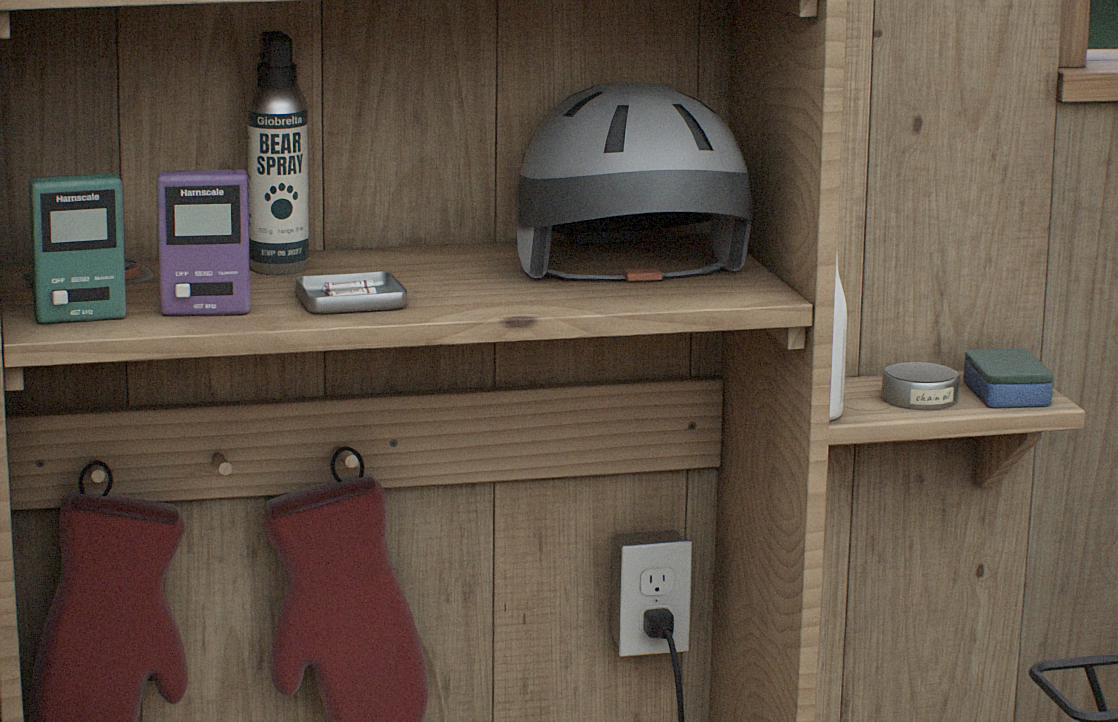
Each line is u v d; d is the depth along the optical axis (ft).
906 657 8.609
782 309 7.187
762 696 7.880
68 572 7.598
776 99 7.442
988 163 8.176
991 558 8.579
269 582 8.005
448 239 7.831
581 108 7.248
